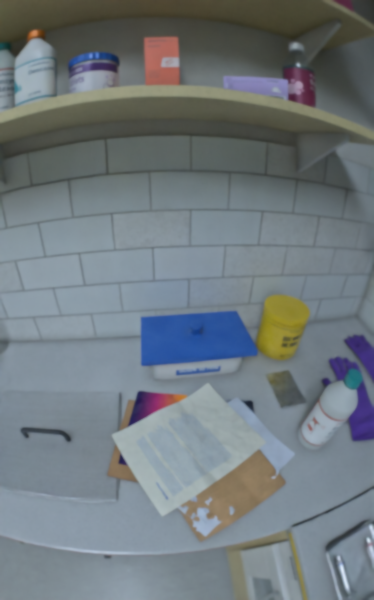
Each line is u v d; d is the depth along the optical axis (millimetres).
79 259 653
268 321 665
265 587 383
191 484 405
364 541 217
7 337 782
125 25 326
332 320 842
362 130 292
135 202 583
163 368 623
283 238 658
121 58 383
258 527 320
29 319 747
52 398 590
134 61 391
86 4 228
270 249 675
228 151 523
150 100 301
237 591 499
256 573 384
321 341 748
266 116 364
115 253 653
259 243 663
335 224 636
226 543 302
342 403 359
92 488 399
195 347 613
